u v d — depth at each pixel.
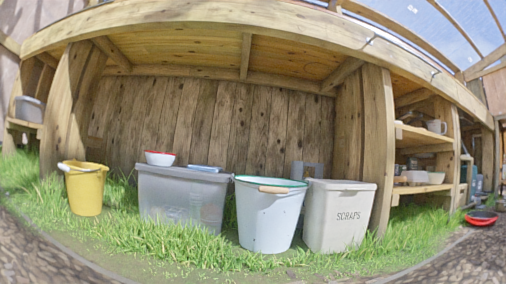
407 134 0.695
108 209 0.631
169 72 1.076
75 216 0.426
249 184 0.574
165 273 0.347
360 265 0.456
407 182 0.722
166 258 0.400
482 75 1.154
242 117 1.162
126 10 0.471
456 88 0.689
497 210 0.473
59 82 0.455
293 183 0.771
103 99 1.033
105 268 0.263
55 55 0.682
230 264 0.453
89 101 0.710
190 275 0.369
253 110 1.175
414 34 1.388
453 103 0.732
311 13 0.564
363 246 0.547
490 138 0.888
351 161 0.829
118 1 0.469
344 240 0.570
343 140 1.010
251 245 0.570
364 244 0.545
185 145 1.095
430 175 0.727
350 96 0.887
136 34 0.725
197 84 1.146
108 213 0.590
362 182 0.699
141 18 0.477
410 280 0.302
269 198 0.554
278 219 0.559
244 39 0.717
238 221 0.622
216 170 0.762
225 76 1.123
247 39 0.716
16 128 0.421
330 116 1.247
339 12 1.216
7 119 0.319
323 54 0.869
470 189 0.721
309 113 1.226
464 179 0.821
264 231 0.557
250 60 1.021
